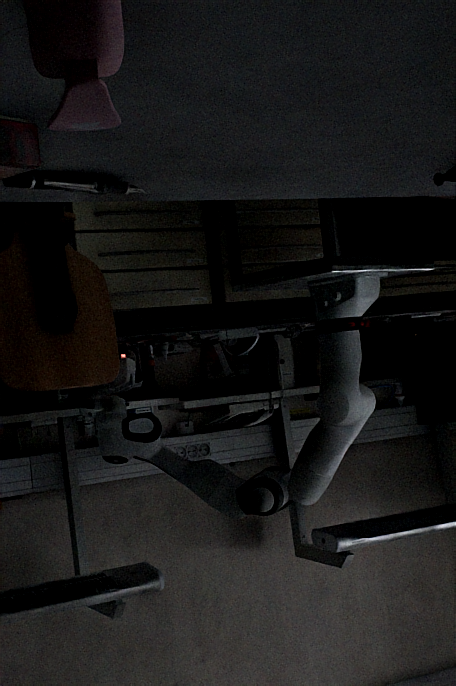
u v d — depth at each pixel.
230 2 0.485
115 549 3.545
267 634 3.791
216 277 3.129
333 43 0.562
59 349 2.465
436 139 0.836
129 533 3.573
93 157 0.766
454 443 4.264
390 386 3.859
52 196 0.897
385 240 3.999
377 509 4.061
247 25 0.518
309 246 3.227
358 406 2.809
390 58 0.602
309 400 3.747
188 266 3.067
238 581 3.753
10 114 0.632
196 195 0.963
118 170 0.819
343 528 3.516
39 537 3.427
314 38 0.550
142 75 0.581
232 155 0.809
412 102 0.708
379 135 0.797
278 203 3.228
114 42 0.417
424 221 2.885
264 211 3.160
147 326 2.965
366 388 2.923
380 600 4.032
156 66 0.567
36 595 2.972
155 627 3.591
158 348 3.523
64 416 3.264
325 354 2.858
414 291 3.447
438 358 3.860
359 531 3.479
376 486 4.068
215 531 3.726
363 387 2.913
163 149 0.763
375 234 4.049
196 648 3.656
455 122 0.784
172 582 3.633
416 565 4.124
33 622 3.397
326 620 3.912
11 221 2.686
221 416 3.563
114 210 2.968
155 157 0.787
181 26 0.510
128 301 2.965
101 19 0.408
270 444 3.794
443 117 0.763
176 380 3.702
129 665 3.537
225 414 3.542
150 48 0.537
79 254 2.585
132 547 3.574
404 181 1.013
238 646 3.733
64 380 2.446
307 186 0.979
